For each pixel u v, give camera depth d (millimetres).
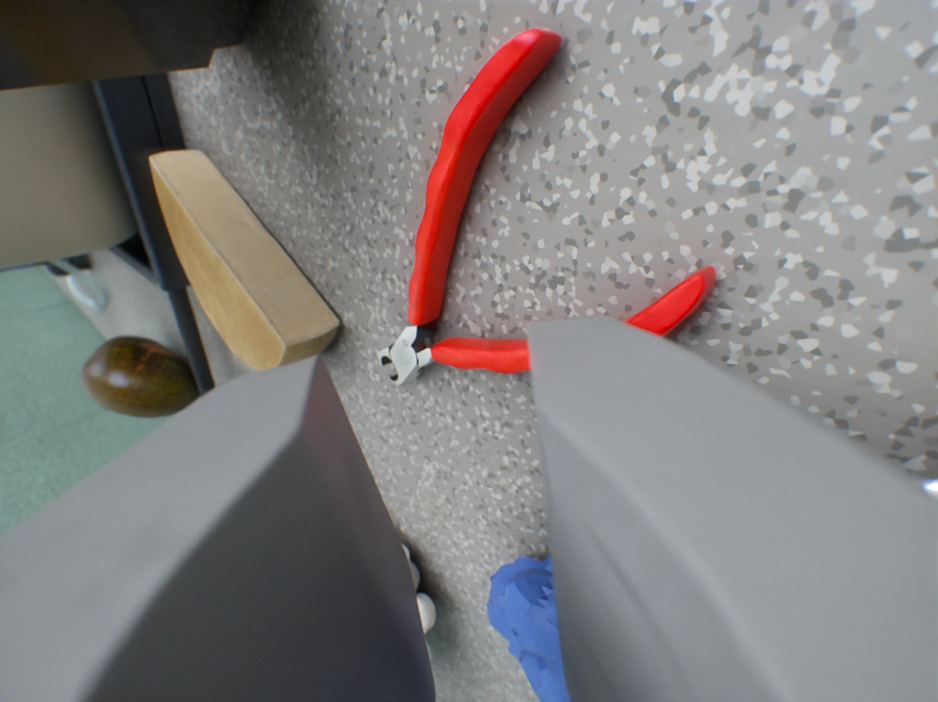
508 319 149
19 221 239
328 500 53
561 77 110
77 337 784
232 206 236
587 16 101
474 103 113
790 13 80
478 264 149
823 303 91
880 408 91
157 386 415
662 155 101
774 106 85
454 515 216
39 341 768
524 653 163
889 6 72
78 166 249
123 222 276
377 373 216
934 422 87
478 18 118
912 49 72
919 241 79
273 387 60
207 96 229
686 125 96
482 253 146
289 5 164
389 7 136
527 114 119
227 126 226
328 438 60
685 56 92
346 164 175
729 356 107
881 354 88
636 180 107
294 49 171
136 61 157
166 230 276
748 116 89
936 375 84
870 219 82
